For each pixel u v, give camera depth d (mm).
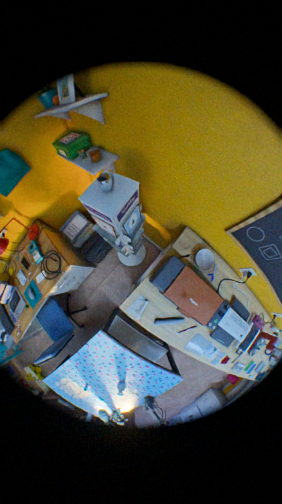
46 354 507
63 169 817
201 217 541
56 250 834
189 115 185
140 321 576
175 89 124
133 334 1121
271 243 270
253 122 84
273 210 196
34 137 392
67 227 1233
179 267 510
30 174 581
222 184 314
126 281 1489
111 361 644
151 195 716
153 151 405
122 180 345
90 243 1238
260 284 463
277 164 112
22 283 749
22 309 691
